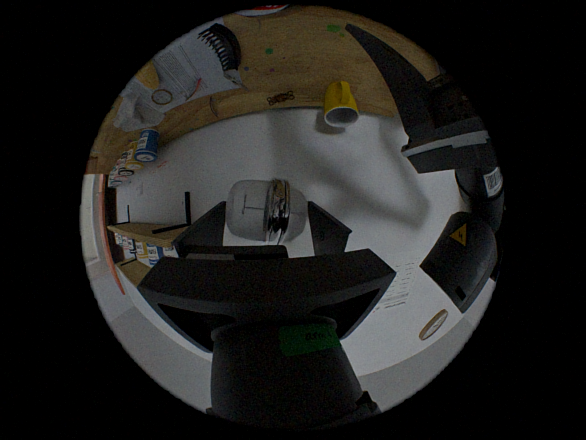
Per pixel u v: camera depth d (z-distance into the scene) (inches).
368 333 16.61
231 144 14.56
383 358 17.87
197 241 2.40
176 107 8.03
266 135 14.12
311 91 9.91
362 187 13.99
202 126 14.49
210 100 8.78
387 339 16.68
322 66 6.38
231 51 3.64
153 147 10.40
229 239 16.11
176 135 13.57
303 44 4.11
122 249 22.00
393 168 13.27
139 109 4.41
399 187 13.49
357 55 4.32
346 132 13.29
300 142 13.94
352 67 5.84
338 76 7.33
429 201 13.13
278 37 3.35
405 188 13.40
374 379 16.00
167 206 16.62
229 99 9.99
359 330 16.59
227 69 5.29
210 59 4.00
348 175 13.97
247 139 14.34
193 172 15.45
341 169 13.96
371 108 11.08
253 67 6.28
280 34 3.05
